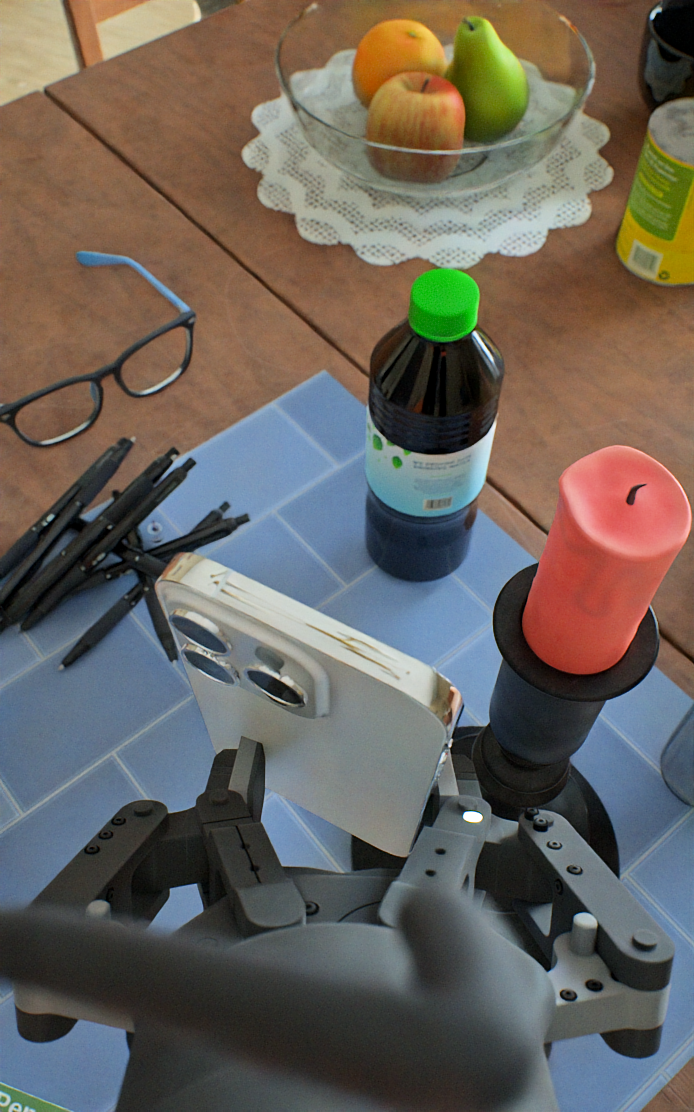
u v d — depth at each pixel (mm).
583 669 282
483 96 746
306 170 795
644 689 547
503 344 692
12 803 515
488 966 51
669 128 659
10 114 841
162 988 60
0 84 1414
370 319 706
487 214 765
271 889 204
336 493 621
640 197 688
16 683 552
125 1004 63
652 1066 447
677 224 678
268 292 722
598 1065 447
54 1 1544
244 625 206
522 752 336
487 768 371
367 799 279
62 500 609
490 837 248
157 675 554
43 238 755
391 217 764
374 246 747
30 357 689
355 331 700
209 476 628
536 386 671
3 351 692
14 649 563
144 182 790
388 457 488
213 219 765
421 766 229
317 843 503
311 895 217
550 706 301
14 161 806
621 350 688
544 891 245
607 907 213
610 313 707
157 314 710
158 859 245
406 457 479
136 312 711
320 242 749
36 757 529
